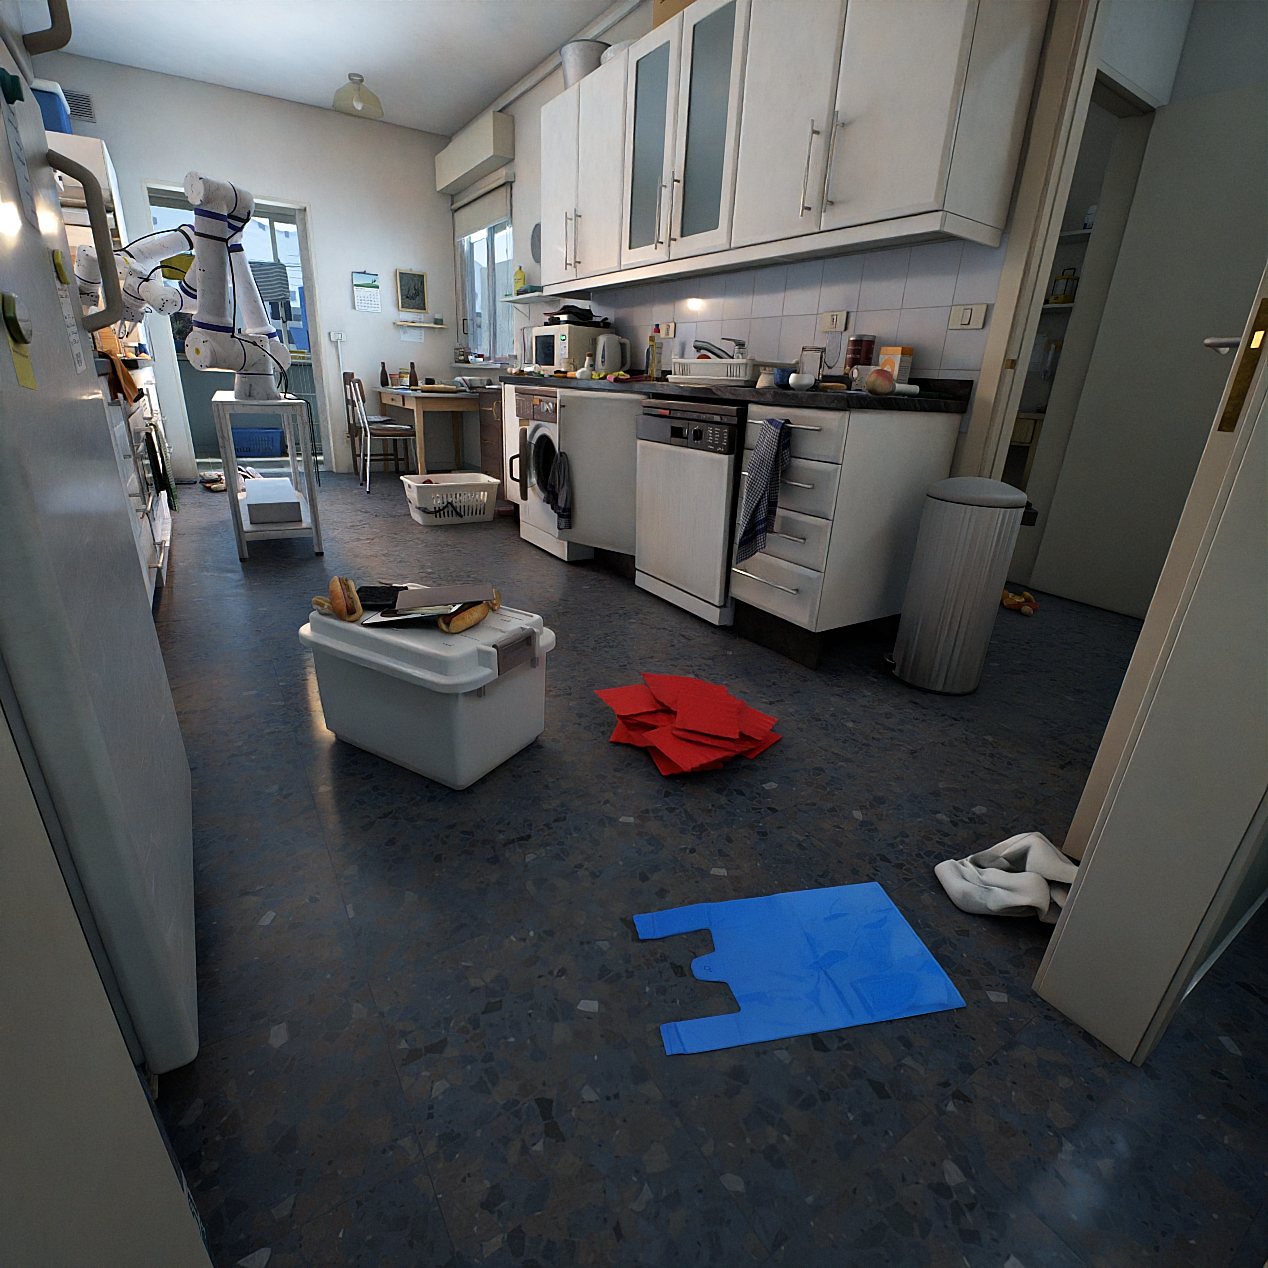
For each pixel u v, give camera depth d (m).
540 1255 0.703
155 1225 0.238
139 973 0.689
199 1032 0.919
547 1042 0.938
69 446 0.702
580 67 3.246
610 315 3.886
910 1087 0.899
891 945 1.131
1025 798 1.579
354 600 1.543
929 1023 0.995
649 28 3.189
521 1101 0.858
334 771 1.543
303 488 5.060
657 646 2.378
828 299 2.578
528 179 4.468
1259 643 0.747
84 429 0.814
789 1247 0.720
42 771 0.585
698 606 2.607
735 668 2.228
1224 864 0.809
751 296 2.918
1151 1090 0.905
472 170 4.887
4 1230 0.134
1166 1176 0.800
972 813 1.512
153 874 0.717
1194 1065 0.942
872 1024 0.990
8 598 0.527
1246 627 0.754
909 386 2.079
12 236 0.600
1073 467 3.091
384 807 1.426
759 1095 0.881
